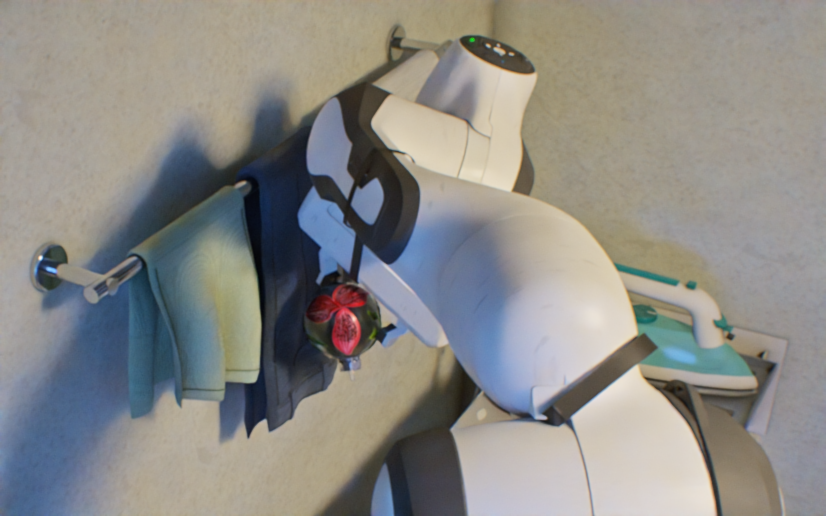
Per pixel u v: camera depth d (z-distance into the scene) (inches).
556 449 26.06
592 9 67.77
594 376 26.57
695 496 25.56
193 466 54.84
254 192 48.54
